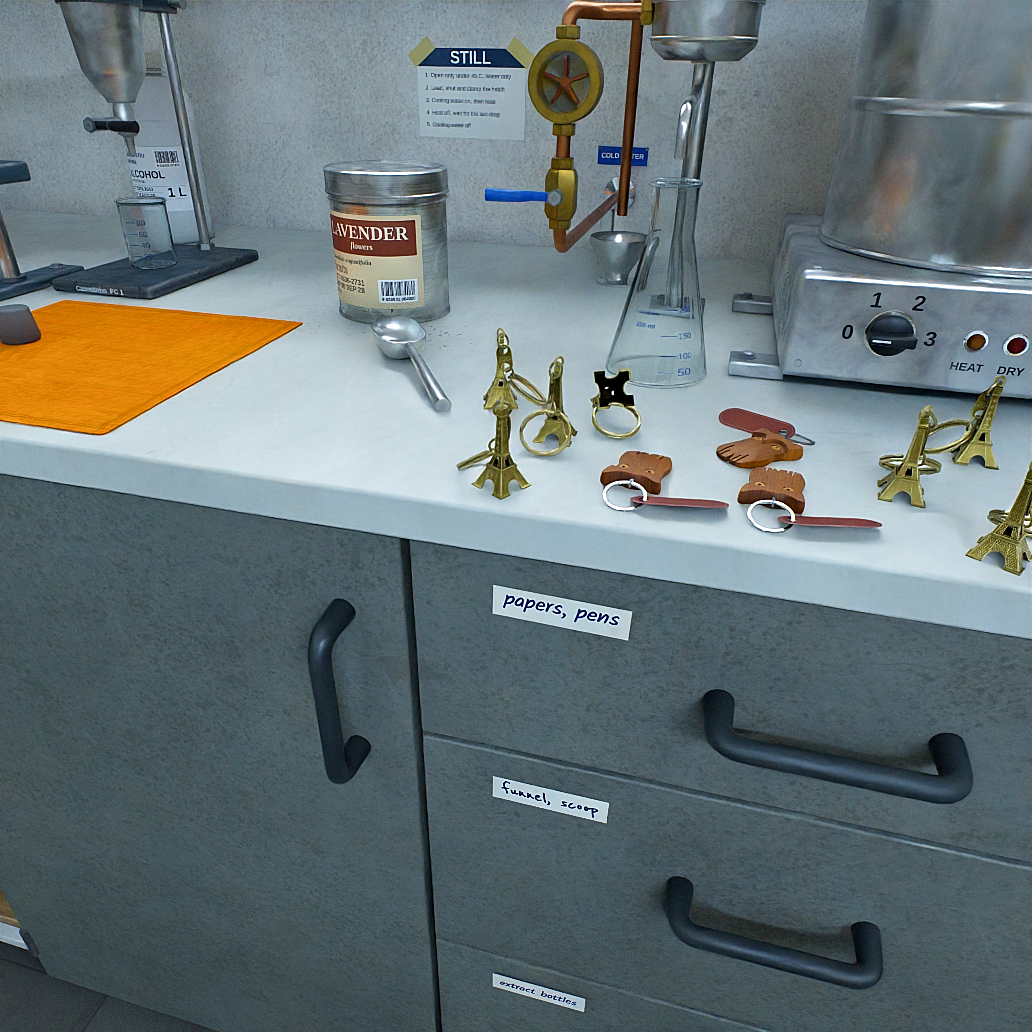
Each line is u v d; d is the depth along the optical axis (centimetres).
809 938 54.4
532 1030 71.1
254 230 112.7
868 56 55.6
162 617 55.4
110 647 58.8
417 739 55.6
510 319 74.3
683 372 58.0
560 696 49.0
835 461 48.0
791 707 44.6
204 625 54.6
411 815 59.4
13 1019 101.0
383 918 68.1
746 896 53.9
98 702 62.9
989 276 53.1
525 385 56.2
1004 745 42.1
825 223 63.1
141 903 79.1
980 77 48.8
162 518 50.3
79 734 66.1
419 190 66.7
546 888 59.6
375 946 71.0
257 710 57.9
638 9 59.8
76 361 61.2
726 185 97.9
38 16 110.2
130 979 89.7
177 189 99.5
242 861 69.6
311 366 61.7
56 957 92.2
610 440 50.2
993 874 46.9
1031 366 53.1
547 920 61.7
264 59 105.0
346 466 46.3
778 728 45.6
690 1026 63.9
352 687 53.8
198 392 56.3
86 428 50.1
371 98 103.9
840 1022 58.3
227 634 54.4
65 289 80.1
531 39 95.5
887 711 43.0
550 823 55.5
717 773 48.7
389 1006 76.2
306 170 111.2
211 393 56.2
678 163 98.1
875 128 55.3
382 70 101.8
